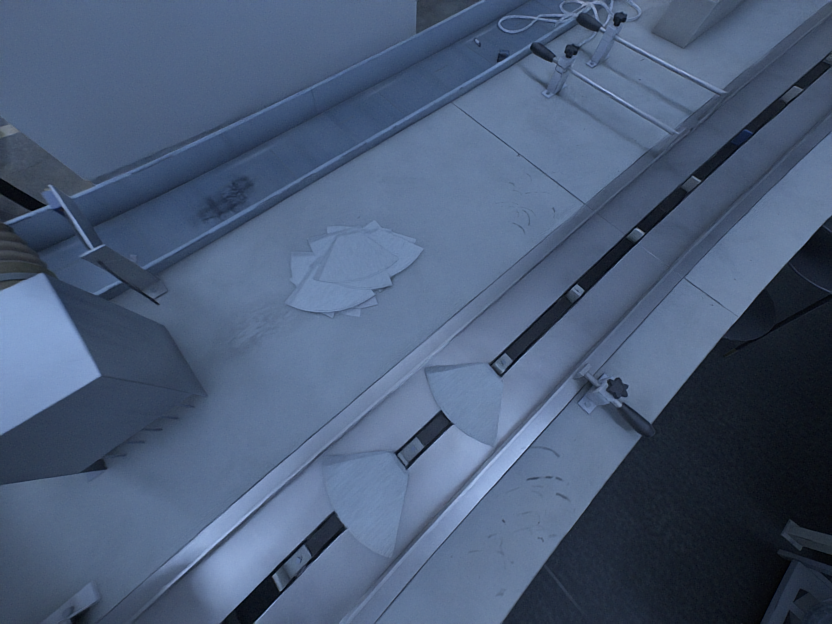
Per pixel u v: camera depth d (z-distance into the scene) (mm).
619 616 1247
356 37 1064
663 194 861
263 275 733
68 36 701
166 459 583
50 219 761
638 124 965
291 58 982
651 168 897
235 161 918
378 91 1054
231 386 635
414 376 653
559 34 1129
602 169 891
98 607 509
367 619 506
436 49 1143
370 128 986
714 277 764
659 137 945
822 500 1426
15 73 697
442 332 692
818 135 951
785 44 1113
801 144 938
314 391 636
